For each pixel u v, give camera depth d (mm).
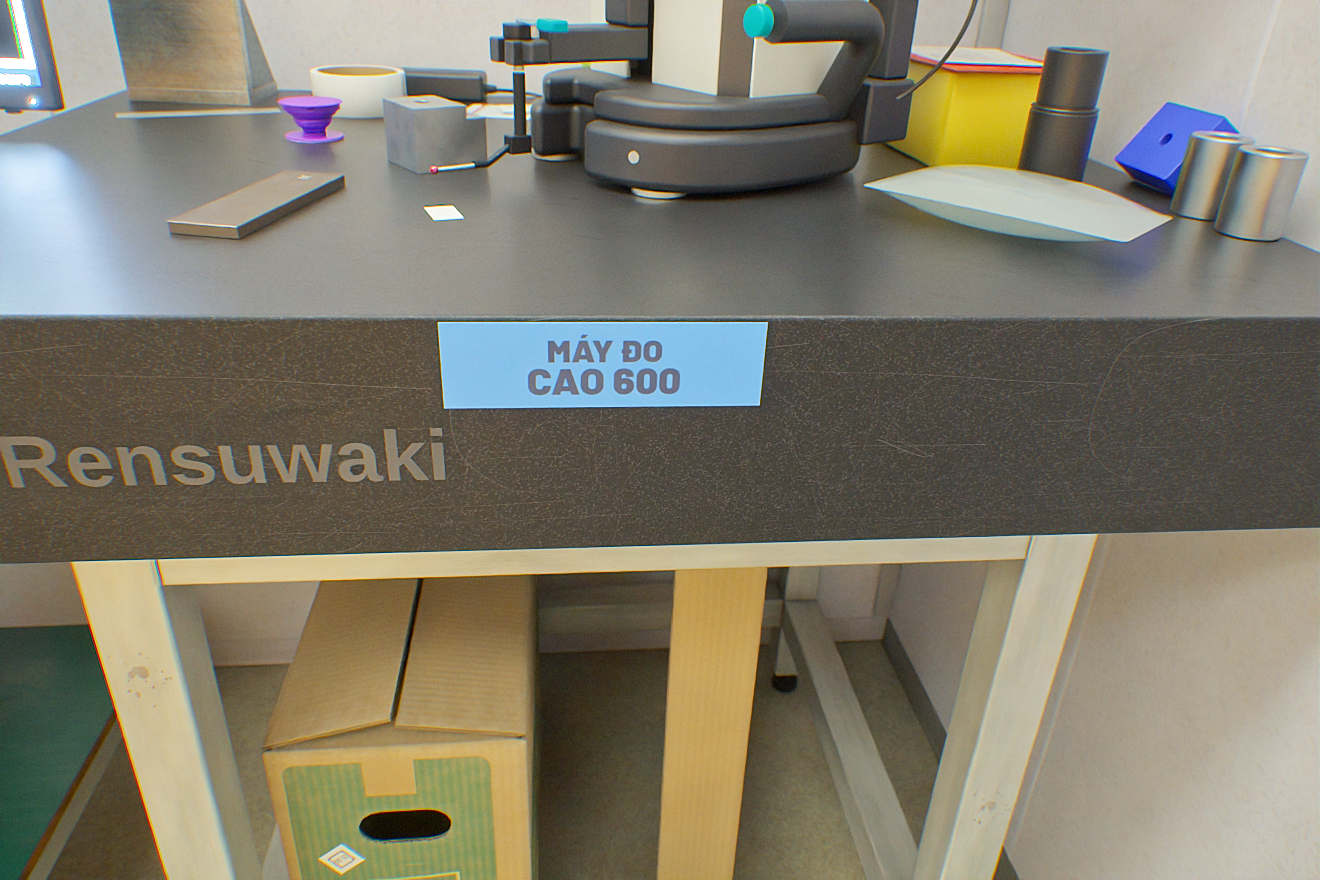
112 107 952
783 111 715
